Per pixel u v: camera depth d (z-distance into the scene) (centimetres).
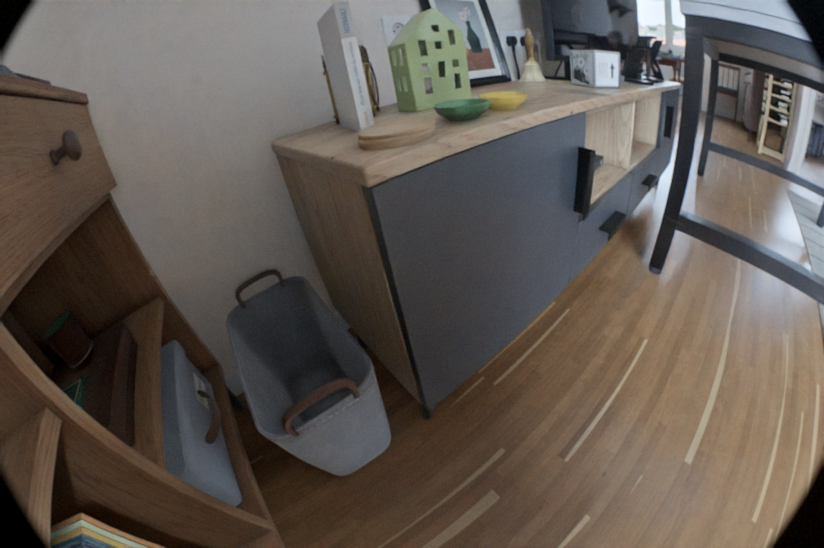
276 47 47.9
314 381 72.9
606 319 72.0
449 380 49.1
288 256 68.5
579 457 46.8
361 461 52.1
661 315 67.7
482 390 64.3
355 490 49.8
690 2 35.0
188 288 55.9
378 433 50.3
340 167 28.7
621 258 89.9
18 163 11.8
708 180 126.0
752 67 73.8
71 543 6.5
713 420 40.9
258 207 59.8
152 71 35.9
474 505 44.4
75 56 24.7
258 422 37.5
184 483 22.2
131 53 31.8
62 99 20.2
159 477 19.0
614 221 68.7
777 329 48.2
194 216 51.9
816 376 31.4
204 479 30.1
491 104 37.6
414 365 42.0
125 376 28.2
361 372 53.9
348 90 36.9
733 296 63.6
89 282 37.5
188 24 35.9
